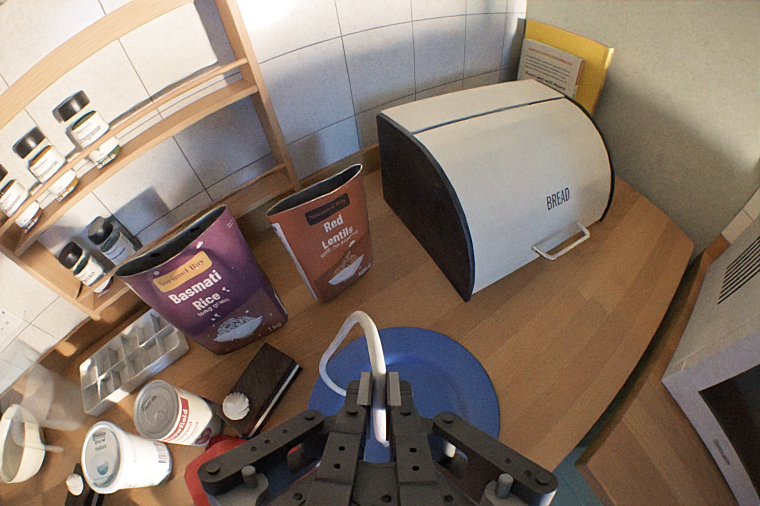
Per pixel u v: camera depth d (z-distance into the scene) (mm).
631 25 263
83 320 459
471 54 488
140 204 395
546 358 346
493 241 354
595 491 254
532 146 342
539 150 342
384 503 76
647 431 250
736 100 155
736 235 261
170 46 263
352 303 447
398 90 489
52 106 222
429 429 116
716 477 163
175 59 279
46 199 290
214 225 277
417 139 345
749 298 145
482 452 91
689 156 309
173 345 460
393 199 503
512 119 356
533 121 353
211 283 310
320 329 434
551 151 343
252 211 517
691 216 361
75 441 388
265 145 448
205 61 302
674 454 216
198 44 280
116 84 257
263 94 324
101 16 186
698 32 151
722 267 253
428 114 376
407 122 370
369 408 132
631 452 245
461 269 381
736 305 169
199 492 313
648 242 394
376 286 455
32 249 295
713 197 291
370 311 435
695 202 339
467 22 421
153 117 318
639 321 331
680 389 232
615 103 410
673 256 365
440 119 364
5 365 382
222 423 375
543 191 348
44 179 242
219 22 271
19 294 337
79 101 218
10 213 232
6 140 203
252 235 557
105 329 495
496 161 336
